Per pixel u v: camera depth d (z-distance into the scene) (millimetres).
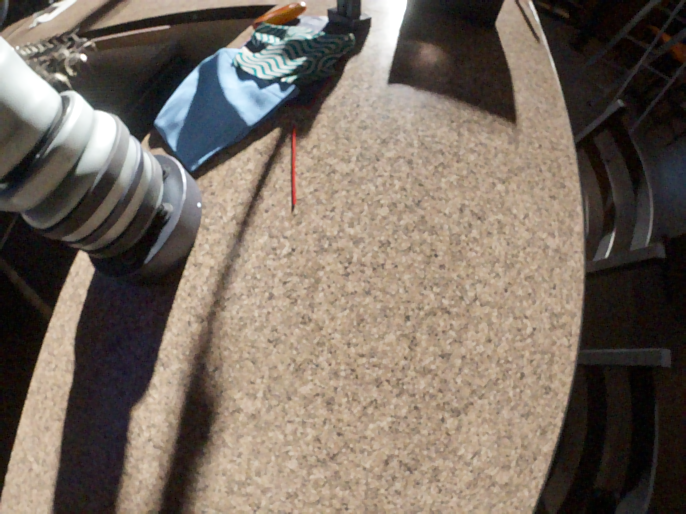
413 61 400
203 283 281
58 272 1410
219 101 337
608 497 849
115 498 192
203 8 546
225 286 280
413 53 410
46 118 114
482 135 341
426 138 338
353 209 305
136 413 231
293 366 253
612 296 1273
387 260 285
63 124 125
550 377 236
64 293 279
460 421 229
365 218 301
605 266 397
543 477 197
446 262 283
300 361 254
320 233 296
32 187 118
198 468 214
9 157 100
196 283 281
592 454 306
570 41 2311
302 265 285
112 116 184
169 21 595
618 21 2087
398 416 234
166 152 347
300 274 282
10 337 873
